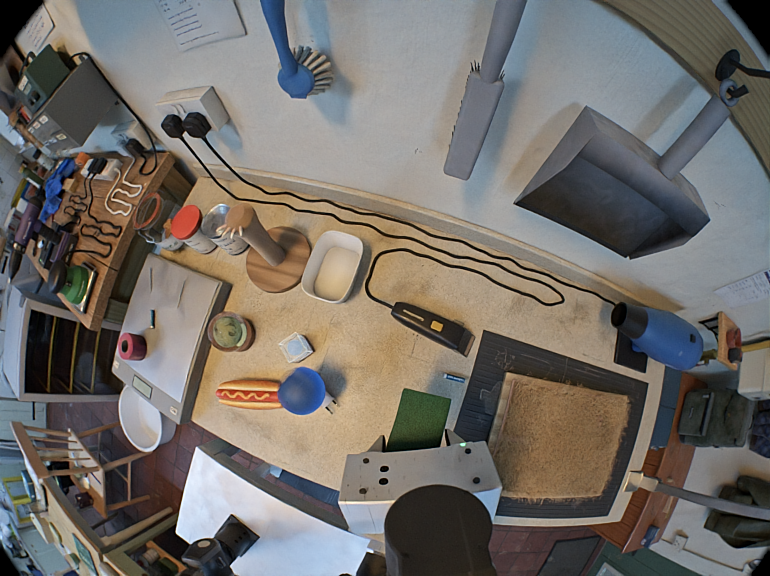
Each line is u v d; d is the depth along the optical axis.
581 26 0.123
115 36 0.150
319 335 0.545
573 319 0.552
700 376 0.796
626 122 0.195
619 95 0.170
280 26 0.169
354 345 0.541
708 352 0.491
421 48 0.225
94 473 0.695
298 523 0.428
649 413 0.494
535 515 0.451
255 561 0.397
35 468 0.302
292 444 0.496
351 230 0.593
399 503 0.132
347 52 0.250
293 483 0.878
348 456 0.245
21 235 0.250
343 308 0.556
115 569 0.362
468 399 0.515
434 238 0.590
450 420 0.509
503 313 0.555
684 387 0.798
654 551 0.580
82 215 0.495
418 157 0.416
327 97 0.333
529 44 0.173
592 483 0.437
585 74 0.173
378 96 0.314
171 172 0.587
